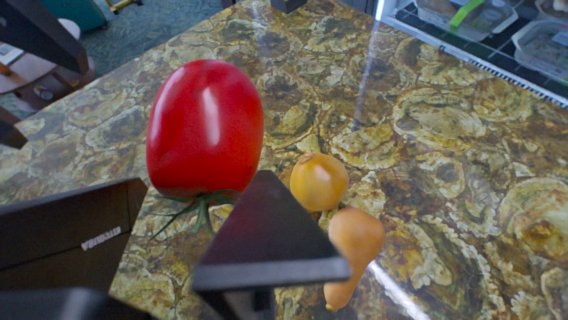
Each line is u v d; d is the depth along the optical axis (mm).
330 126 430
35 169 460
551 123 384
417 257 314
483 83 437
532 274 290
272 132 438
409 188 359
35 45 96
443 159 375
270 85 497
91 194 91
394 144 398
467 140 386
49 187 436
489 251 307
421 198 350
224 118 106
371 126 420
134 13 2485
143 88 538
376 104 442
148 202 398
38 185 441
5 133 80
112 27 2401
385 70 480
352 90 465
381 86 461
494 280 292
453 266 304
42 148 485
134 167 435
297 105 462
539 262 295
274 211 52
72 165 454
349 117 434
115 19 2471
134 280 340
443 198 346
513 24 696
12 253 63
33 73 1414
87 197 89
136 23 2385
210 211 377
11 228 64
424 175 366
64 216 79
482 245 312
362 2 695
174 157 100
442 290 293
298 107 459
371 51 511
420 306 288
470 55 658
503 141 378
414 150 388
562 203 325
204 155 101
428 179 362
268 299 60
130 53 2148
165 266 345
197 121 102
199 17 2304
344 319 290
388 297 296
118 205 106
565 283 282
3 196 438
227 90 111
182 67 118
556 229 311
